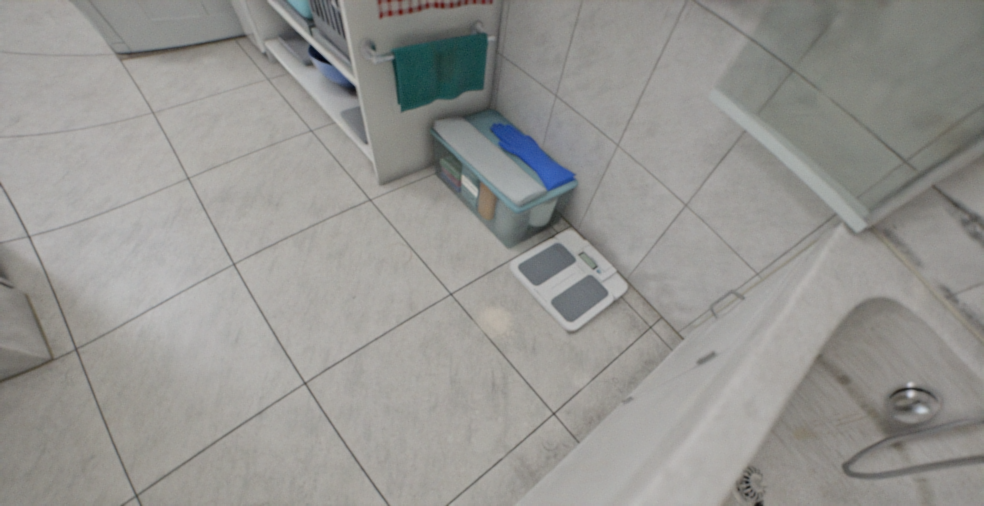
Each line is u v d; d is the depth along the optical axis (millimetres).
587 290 991
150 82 1015
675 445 280
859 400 588
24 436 572
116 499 571
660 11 550
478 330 894
